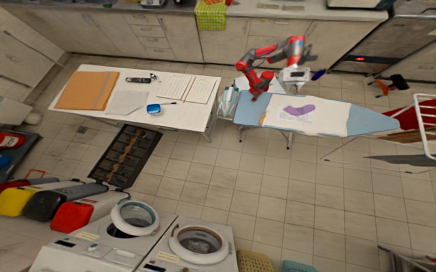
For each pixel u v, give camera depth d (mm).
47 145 1983
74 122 2087
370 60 1732
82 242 906
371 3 1203
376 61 1733
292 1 1380
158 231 1173
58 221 1130
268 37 1611
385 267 1313
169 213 1554
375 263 1328
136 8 1504
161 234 1138
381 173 1589
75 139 1988
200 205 1594
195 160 1775
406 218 1432
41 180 1626
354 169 1621
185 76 1151
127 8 1515
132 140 1782
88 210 1162
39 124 2115
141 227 1081
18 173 1866
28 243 1006
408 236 1381
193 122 1014
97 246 877
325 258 1364
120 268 768
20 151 1813
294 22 1404
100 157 1870
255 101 1019
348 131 900
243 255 1328
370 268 1318
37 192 1233
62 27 1954
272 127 944
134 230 1016
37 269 790
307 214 1498
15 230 1111
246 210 1548
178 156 1807
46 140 2012
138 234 1022
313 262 1359
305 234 1439
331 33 1451
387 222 1430
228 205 1576
